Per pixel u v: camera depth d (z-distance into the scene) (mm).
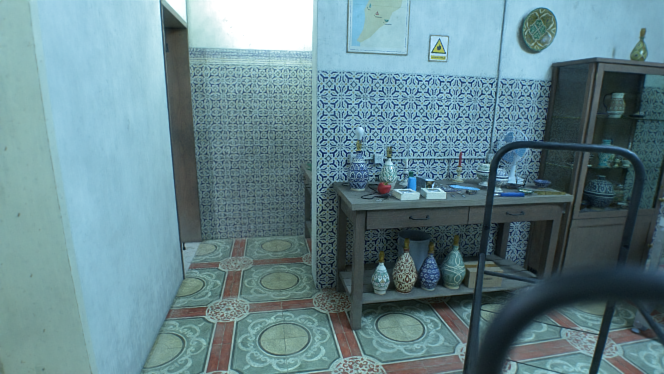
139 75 1942
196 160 3476
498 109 2632
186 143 3354
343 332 2192
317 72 2334
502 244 2837
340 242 2573
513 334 282
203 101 3359
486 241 1420
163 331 2159
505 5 2447
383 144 2534
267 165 3615
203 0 3160
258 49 3345
